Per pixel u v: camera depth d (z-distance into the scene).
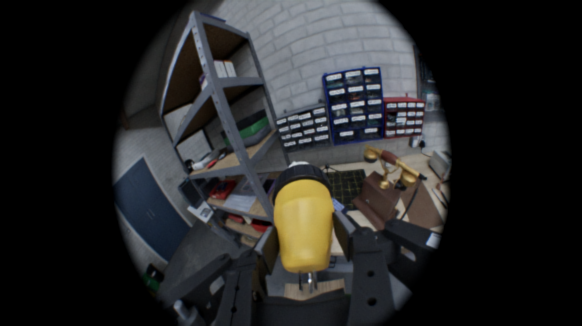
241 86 0.558
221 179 1.506
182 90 0.590
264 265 0.060
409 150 0.463
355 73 0.345
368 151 0.358
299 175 0.107
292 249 0.070
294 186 0.103
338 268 0.734
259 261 0.056
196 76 0.572
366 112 0.414
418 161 0.388
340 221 0.066
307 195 0.091
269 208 0.576
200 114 0.584
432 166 0.269
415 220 0.224
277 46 0.491
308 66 0.513
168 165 1.780
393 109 0.353
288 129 0.674
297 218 0.083
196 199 1.277
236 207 0.799
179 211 1.918
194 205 1.233
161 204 1.510
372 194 0.361
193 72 0.501
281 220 0.092
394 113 0.353
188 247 1.612
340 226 0.064
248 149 0.620
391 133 0.392
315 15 0.322
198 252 1.481
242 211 0.743
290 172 0.114
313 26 0.367
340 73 0.413
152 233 1.144
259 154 0.544
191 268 1.195
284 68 0.561
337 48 0.398
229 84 0.369
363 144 0.624
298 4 0.302
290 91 0.631
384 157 0.282
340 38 0.357
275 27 0.423
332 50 0.415
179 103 0.730
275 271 1.046
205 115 0.701
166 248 1.364
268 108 0.739
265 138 0.670
